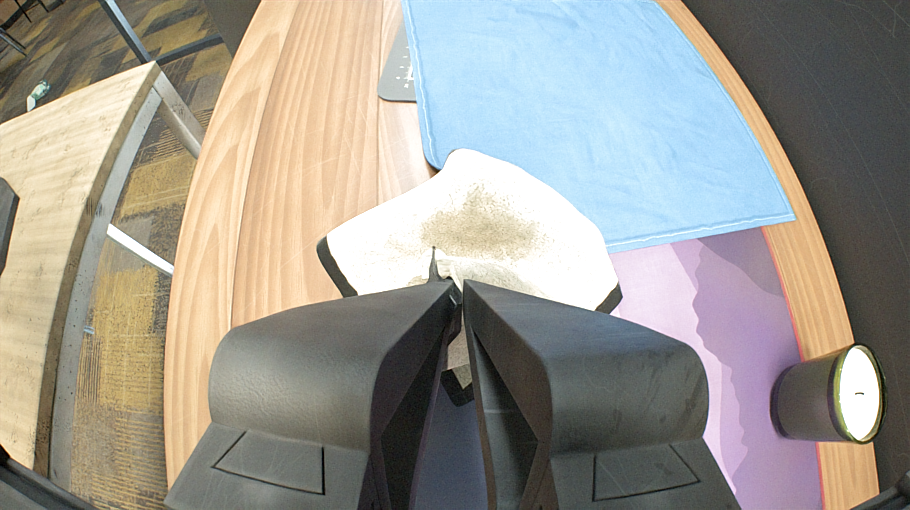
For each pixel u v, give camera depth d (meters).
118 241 0.625
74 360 0.195
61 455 0.160
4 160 0.245
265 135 0.242
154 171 1.330
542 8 0.297
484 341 0.074
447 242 0.180
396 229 0.173
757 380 0.174
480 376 0.082
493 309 0.065
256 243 0.209
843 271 0.200
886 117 0.142
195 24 1.805
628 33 0.288
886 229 0.156
